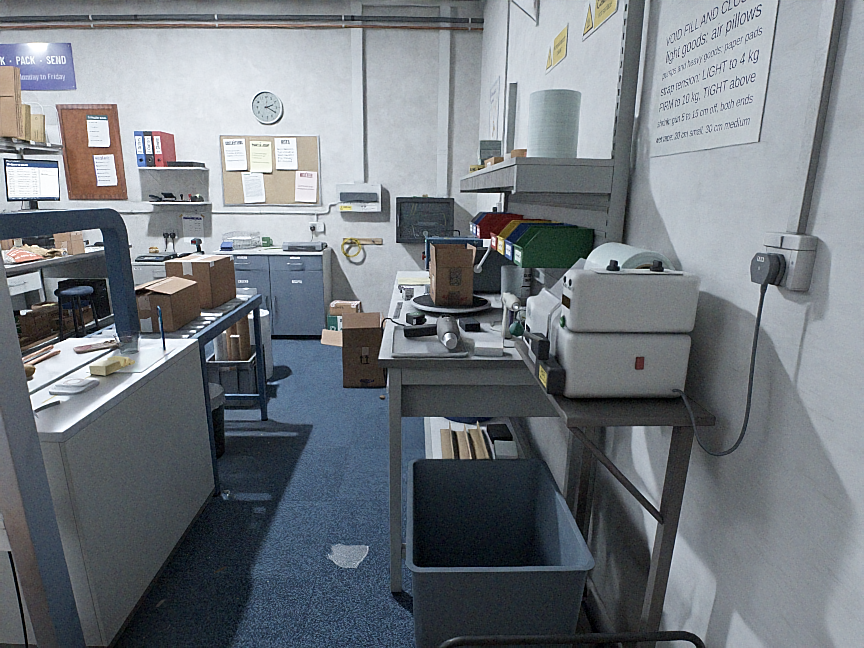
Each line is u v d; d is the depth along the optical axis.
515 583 1.105
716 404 1.032
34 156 4.828
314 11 4.576
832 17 0.712
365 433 3.000
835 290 0.733
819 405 0.762
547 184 1.424
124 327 1.983
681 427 0.977
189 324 2.336
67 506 1.308
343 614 1.696
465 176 2.777
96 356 1.835
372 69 4.717
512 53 3.224
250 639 1.588
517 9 3.063
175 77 4.686
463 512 1.569
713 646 1.021
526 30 2.816
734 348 0.974
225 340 3.375
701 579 1.073
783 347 0.841
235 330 3.507
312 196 4.988
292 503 2.308
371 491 2.414
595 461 1.654
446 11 4.560
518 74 3.037
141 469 1.632
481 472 1.541
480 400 1.653
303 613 1.696
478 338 1.777
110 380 1.603
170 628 1.619
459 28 4.589
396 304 2.302
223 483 2.455
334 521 2.186
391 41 4.659
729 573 0.976
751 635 0.904
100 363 1.660
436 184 5.001
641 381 1.020
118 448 1.501
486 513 1.572
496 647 1.160
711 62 1.041
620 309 0.980
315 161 4.905
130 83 4.687
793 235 0.779
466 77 4.755
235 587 1.802
